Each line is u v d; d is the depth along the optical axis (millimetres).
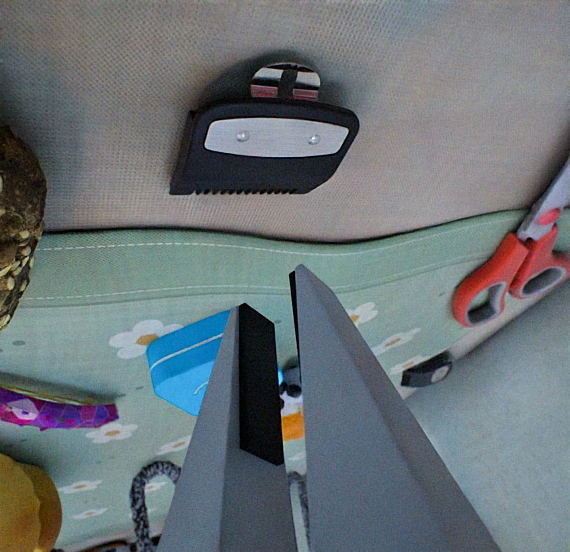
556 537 403
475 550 53
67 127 126
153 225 167
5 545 262
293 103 127
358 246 216
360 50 134
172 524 77
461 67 151
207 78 126
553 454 400
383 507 55
